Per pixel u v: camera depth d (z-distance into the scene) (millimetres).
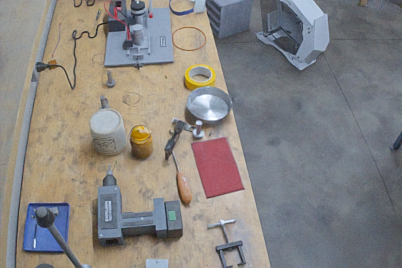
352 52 3016
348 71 2864
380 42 3137
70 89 1368
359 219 2077
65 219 1045
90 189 1116
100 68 1442
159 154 1206
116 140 1146
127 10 1660
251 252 1014
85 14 1665
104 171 1158
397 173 2282
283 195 2170
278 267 1897
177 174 1142
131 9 1522
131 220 998
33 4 618
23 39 556
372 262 1906
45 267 908
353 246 1971
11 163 421
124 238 1025
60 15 1660
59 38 1551
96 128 1120
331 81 2782
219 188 1134
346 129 2496
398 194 2183
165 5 1719
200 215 1080
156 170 1169
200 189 1133
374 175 2270
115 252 997
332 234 2018
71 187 1116
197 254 1006
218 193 1122
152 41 1526
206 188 1133
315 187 2209
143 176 1153
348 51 3021
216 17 2939
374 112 2606
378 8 3500
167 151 1149
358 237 2005
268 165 2297
